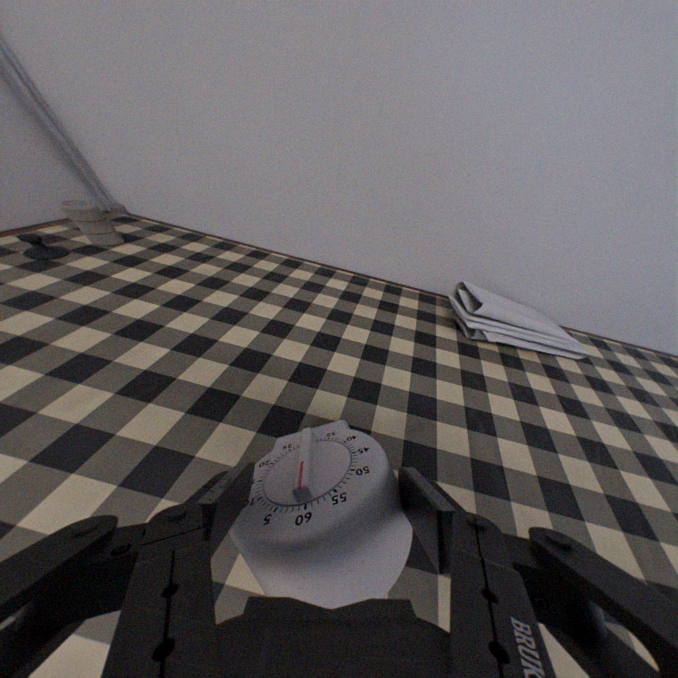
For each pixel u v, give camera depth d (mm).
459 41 192
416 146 257
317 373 252
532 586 51
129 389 203
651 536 194
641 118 204
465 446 222
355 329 318
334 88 233
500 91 209
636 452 254
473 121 230
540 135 227
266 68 232
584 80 194
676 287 323
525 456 226
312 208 349
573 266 332
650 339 413
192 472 168
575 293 369
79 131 332
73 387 196
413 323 353
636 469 238
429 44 197
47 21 240
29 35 253
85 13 229
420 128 244
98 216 319
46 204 362
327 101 242
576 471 224
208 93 260
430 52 200
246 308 308
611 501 209
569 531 185
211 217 409
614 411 294
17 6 236
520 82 202
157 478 162
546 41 182
